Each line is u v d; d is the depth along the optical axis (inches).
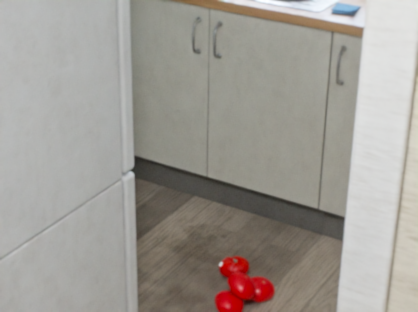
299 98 127.35
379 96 44.37
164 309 119.61
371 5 42.75
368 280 48.99
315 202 132.81
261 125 132.60
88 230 89.73
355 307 50.17
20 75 74.99
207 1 128.19
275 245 134.73
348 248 48.87
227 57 131.13
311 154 129.92
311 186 132.08
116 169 91.52
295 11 122.61
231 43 129.83
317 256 132.15
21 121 76.55
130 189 94.87
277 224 140.38
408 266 47.95
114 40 85.67
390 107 44.28
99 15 82.60
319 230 137.71
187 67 135.66
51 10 76.45
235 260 125.79
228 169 139.06
